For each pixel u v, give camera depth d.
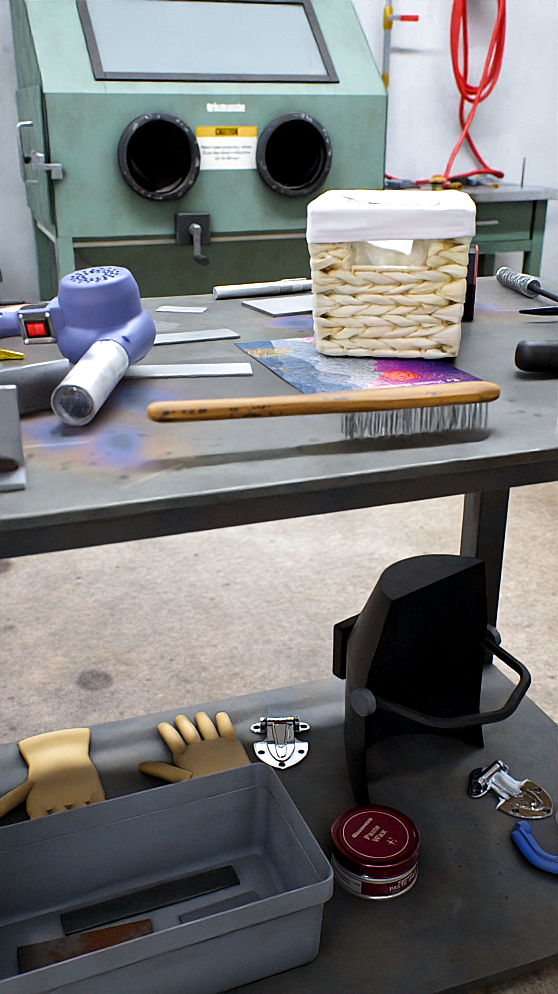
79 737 1.325
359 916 1.051
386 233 0.864
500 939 1.022
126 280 0.818
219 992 0.955
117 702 1.874
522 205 3.045
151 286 2.570
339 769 1.284
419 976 0.979
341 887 1.090
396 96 3.136
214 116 2.371
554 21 3.226
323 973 0.982
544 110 3.331
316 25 2.542
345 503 0.720
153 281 2.558
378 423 0.710
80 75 2.275
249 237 2.522
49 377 0.764
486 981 0.983
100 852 1.064
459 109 3.194
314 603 2.252
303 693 1.453
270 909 0.925
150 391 0.819
